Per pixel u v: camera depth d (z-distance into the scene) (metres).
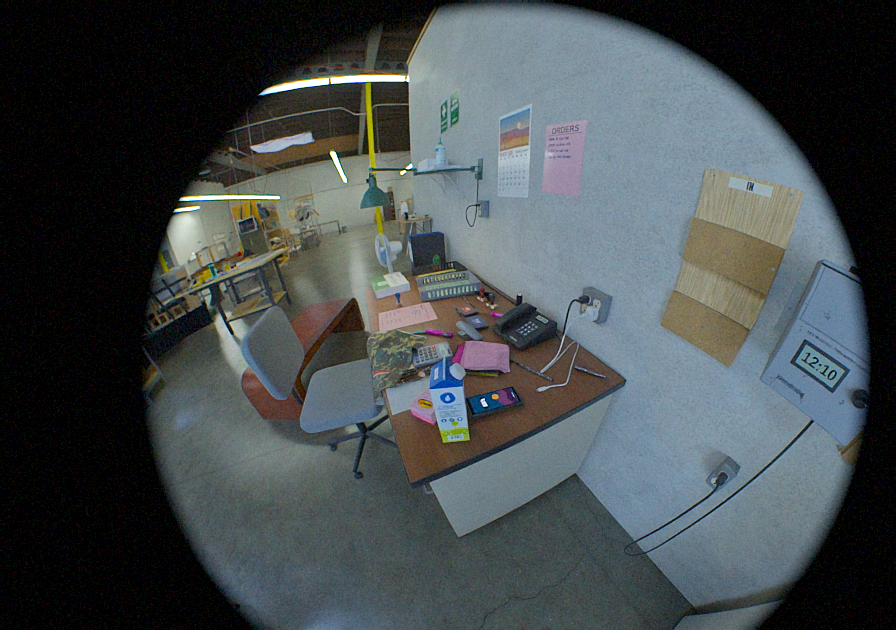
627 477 0.958
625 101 0.448
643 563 0.893
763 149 0.256
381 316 1.175
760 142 0.253
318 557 0.837
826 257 0.236
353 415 1.023
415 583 0.835
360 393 1.129
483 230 1.419
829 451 0.283
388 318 1.156
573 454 1.031
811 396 0.244
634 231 0.631
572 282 0.939
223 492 0.938
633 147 0.509
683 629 0.555
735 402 0.504
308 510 1.017
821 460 0.300
